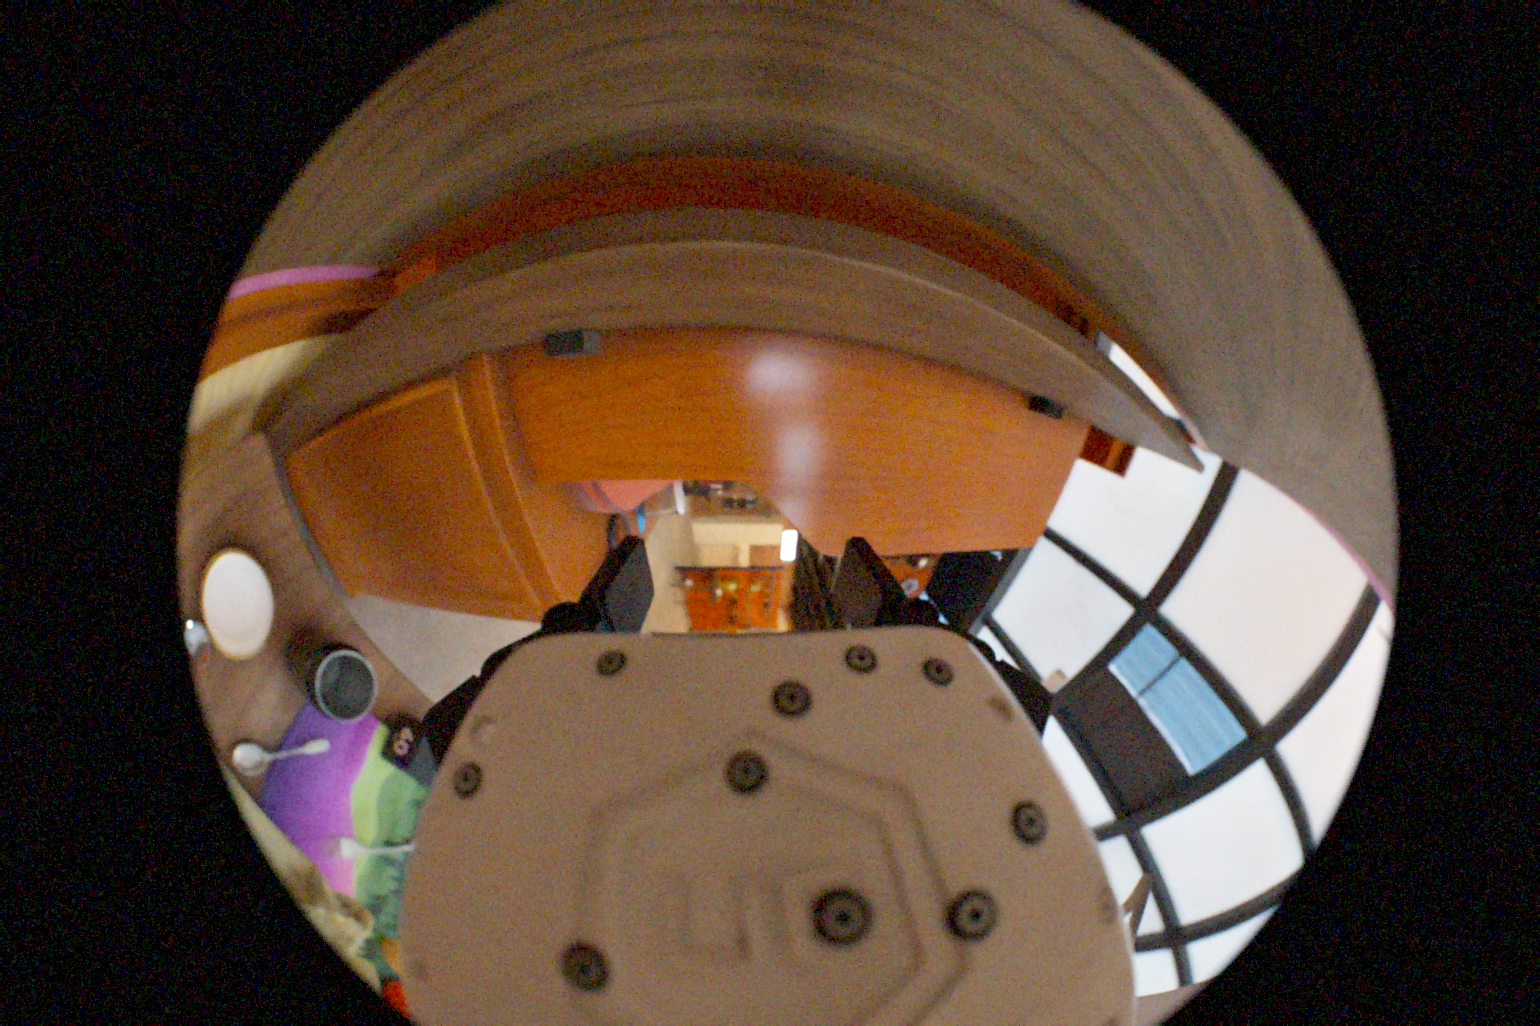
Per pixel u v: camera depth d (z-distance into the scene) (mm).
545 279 68
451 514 244
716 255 75
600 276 80
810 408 258
